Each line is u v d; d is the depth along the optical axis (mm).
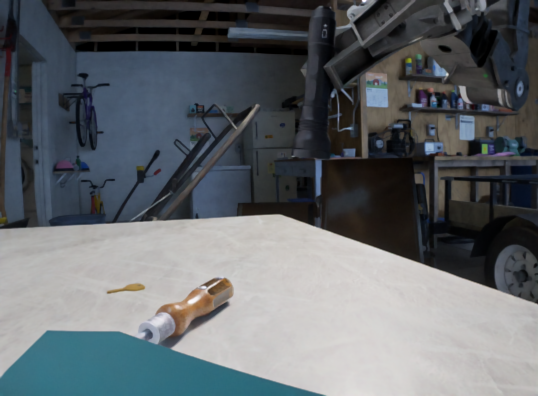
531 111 4997
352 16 431
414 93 4541
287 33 5404
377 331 334
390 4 335
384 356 288
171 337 334
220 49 6547
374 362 279
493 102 571
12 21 2767
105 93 6038
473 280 2909
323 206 2320
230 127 1801
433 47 508
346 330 340
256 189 5970
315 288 463
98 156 6083
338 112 3886
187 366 128
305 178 6702
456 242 4272
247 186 5988
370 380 255
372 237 2198
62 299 431
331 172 2411
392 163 2384
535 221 1880
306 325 355
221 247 716
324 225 2267
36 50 3805
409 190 2292
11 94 3030
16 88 3228
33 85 4204
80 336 139
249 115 1380
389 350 297
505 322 331
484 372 251
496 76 514
